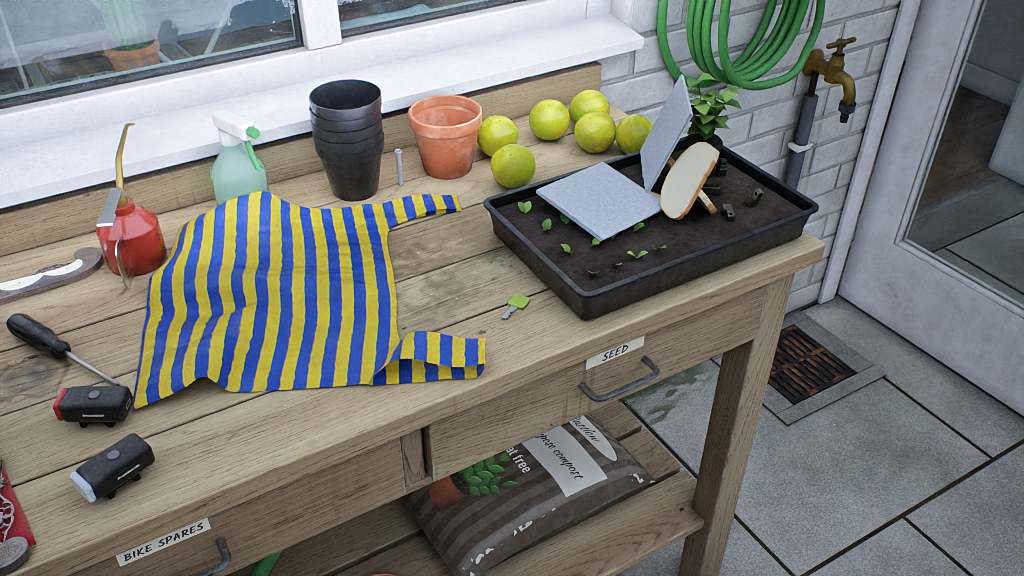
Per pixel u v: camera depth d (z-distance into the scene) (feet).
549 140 4.755
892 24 6.383
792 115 6.350
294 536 3.230
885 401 6.970
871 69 6.549
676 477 5.421
